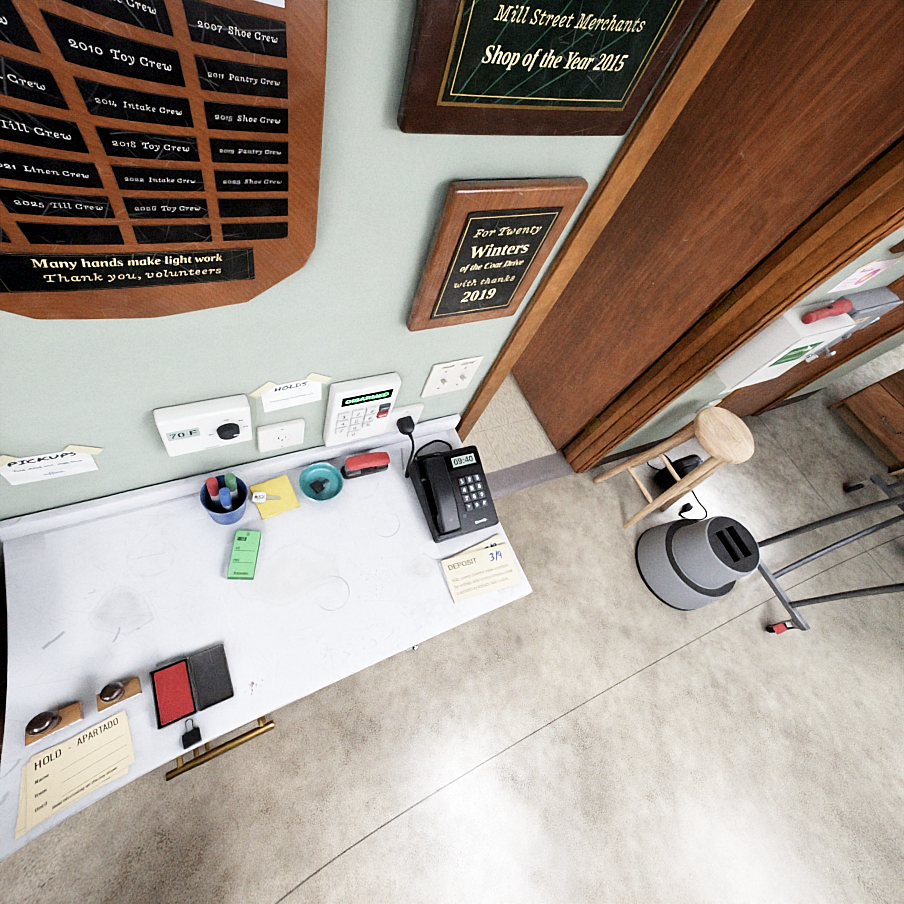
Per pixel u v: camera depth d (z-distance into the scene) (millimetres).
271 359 775
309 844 1534
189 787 1520
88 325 597
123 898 1420
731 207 1489
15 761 791
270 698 893
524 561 2143
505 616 2008
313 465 1090
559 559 2194
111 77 396
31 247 476
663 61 573
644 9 515
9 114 399
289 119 458
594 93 565
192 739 831
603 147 675
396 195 605
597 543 2286
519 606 2043
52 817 776
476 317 853
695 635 2205
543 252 772
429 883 1572
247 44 403
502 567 1115
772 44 1358
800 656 2302
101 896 1416
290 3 395
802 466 2895
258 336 720
